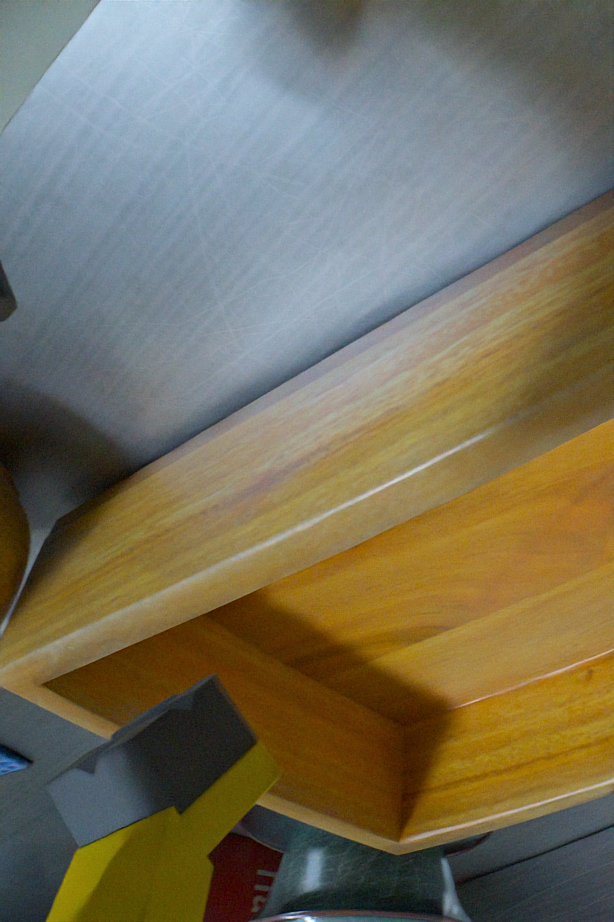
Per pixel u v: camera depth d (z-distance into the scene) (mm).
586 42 150
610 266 142
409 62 147
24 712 256
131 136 146
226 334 174
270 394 177
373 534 136
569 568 215
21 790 294
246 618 214
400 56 146
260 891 318
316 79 146
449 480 131
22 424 180
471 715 248
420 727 253
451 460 128
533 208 167
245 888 315
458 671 239
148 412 183
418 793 233
